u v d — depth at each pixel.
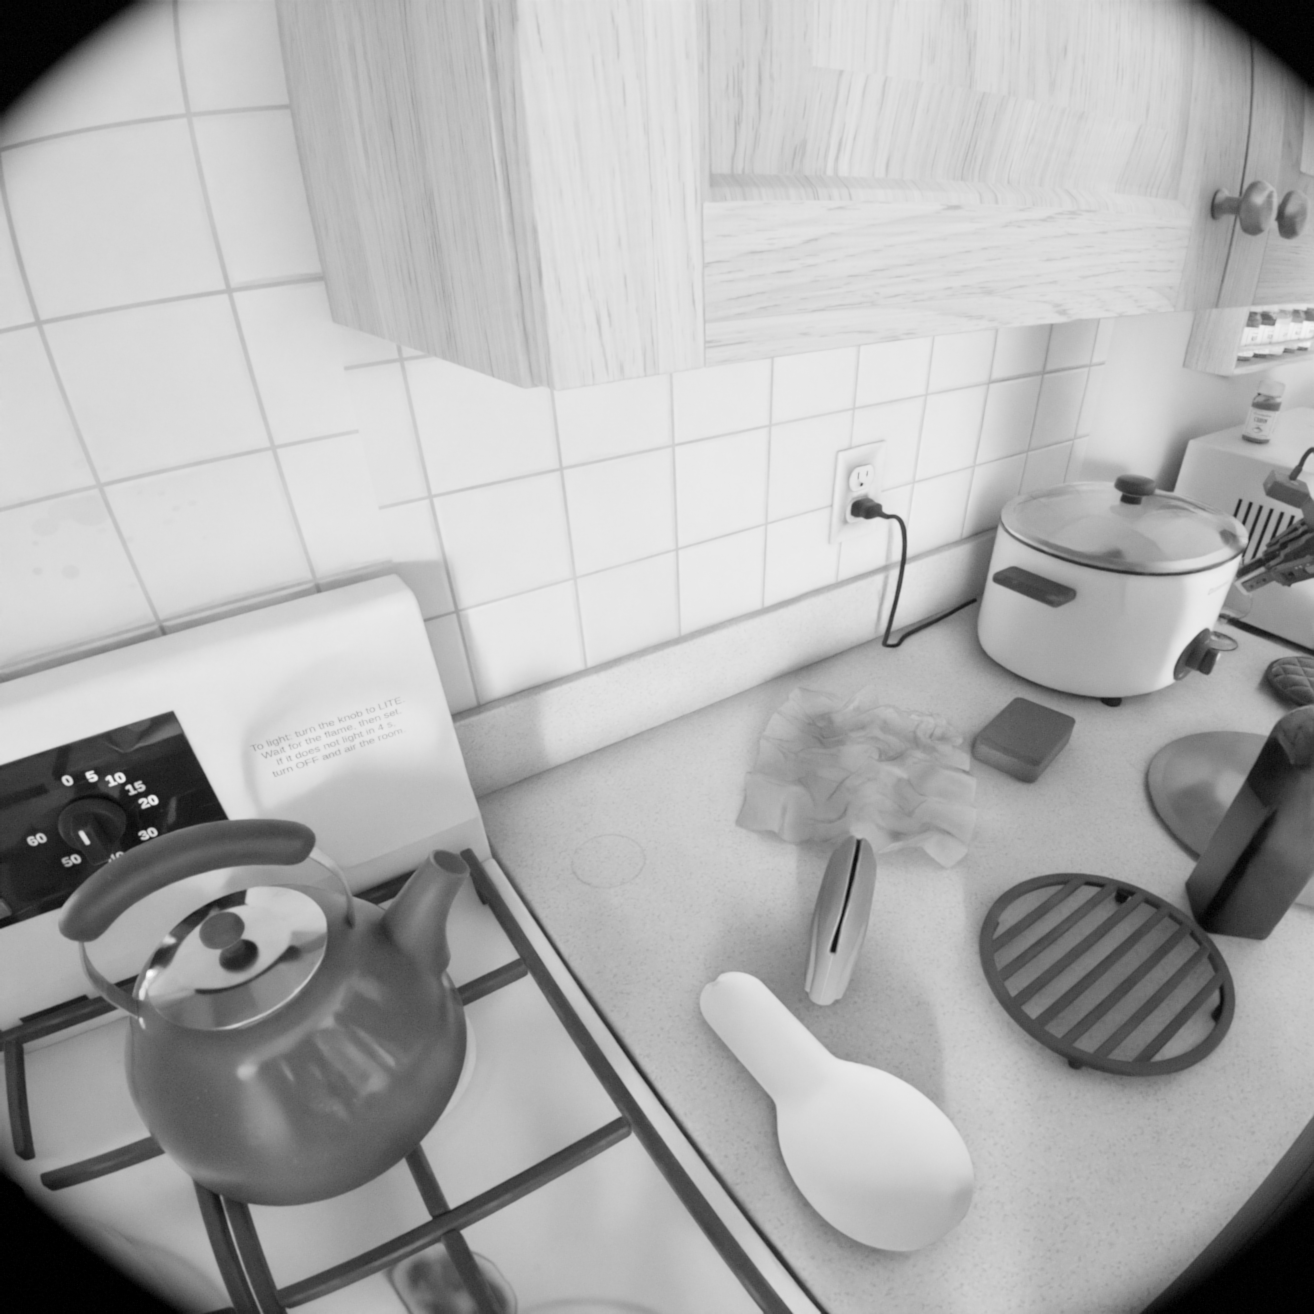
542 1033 0.510
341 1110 0.361
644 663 0.745
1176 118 0.343
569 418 0.592
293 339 0.461
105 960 0.486
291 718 0.503
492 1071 0.485
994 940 0.533
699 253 0.241
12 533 0.420
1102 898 0.559
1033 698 0.820
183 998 0.354
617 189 0.216
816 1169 0.411
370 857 0.575
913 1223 0.377
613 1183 0.420
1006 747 0.703
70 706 0.422
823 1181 0.405
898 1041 0.486
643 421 0.630
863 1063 0.474
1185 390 1.139
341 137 0.329
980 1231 0.377
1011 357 0.851
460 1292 0.364
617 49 0.195
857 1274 0.362
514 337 0.243
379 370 0.499
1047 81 0.283
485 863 0.637
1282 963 0.509
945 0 0.240
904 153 0.271
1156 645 0.752
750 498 0.736
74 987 0.481
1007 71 0.270
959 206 0.289
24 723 0.410
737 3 0.211
